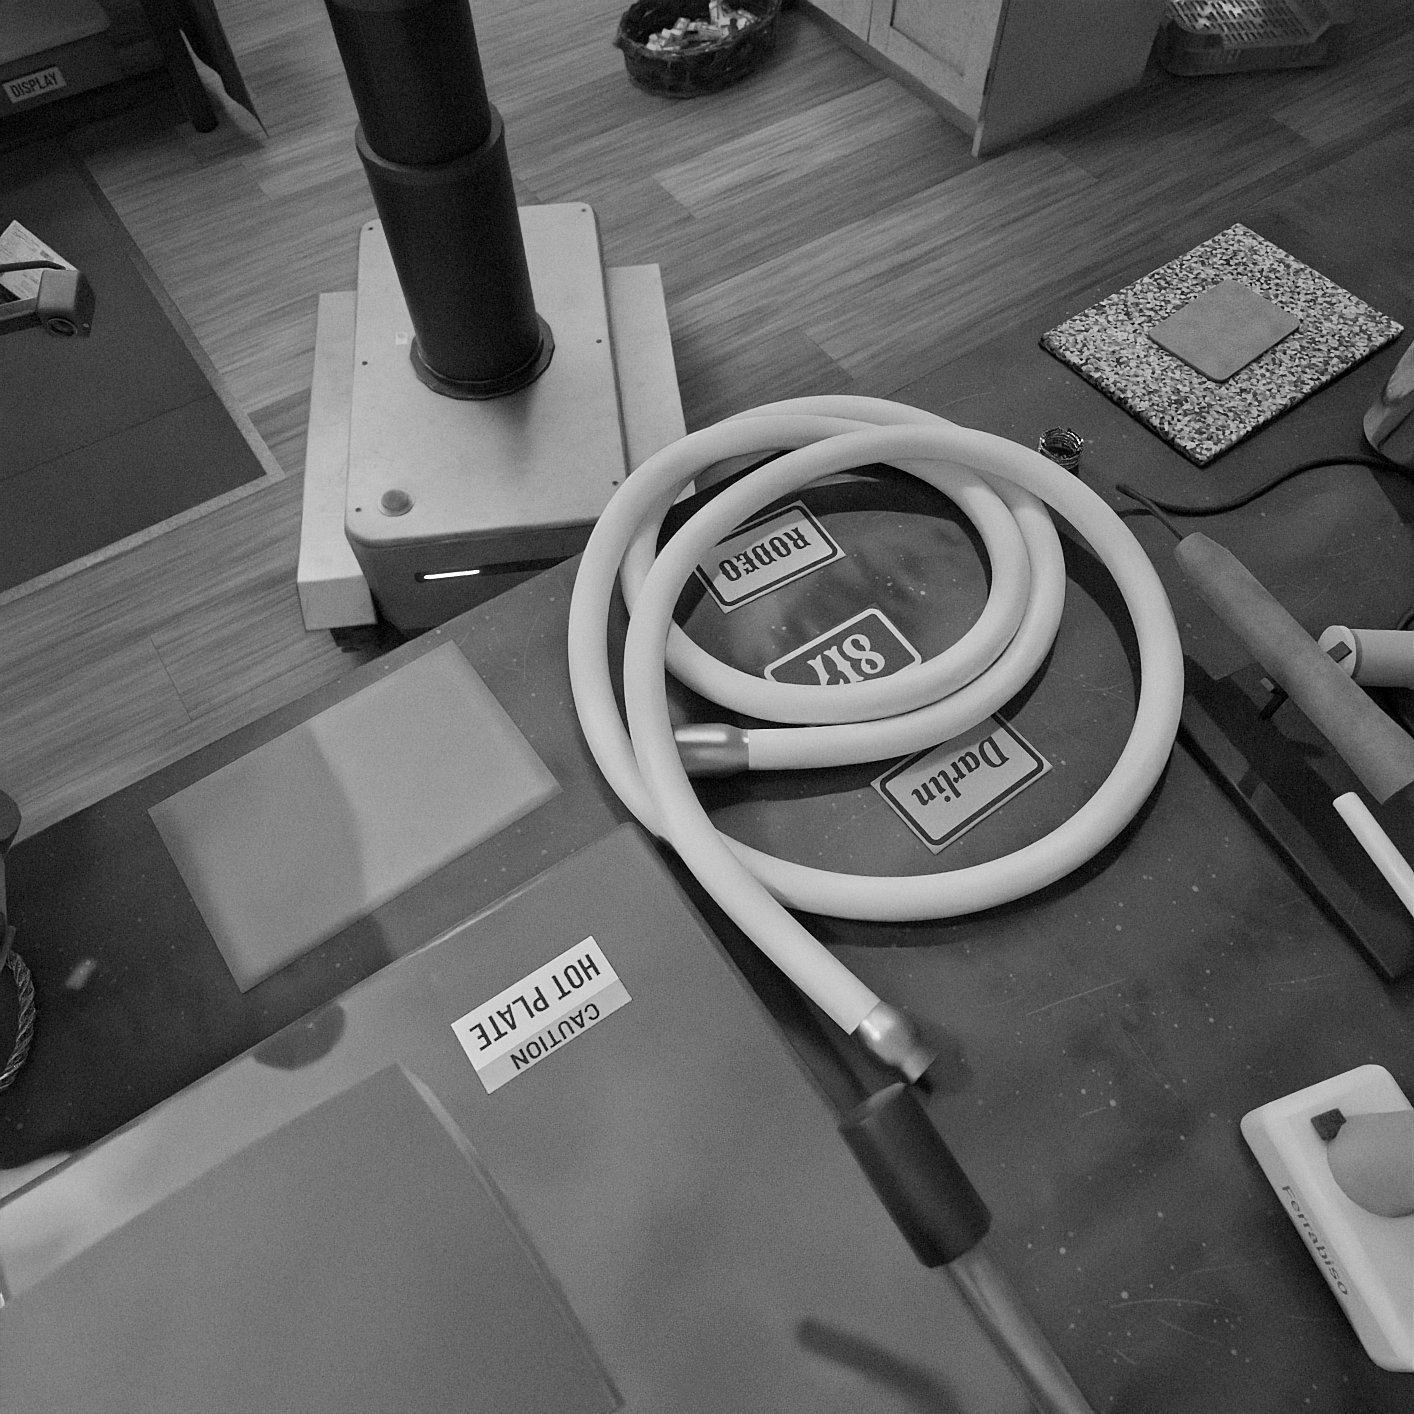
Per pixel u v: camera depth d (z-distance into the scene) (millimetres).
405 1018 393
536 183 2204
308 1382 144
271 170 2229
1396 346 613
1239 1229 382
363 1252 153
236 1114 376
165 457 1821
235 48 2464
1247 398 584
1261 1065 411
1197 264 641
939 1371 337
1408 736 420
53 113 2119
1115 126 2296
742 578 529
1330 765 467
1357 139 2266
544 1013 393
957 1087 407
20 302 472
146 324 1991
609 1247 355
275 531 1737
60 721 1558
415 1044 388
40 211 2161
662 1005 395
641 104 2346
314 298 2026
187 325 1987
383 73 1142
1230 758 469
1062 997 424
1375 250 656
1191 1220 383
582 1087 380
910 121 2309
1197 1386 358
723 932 438
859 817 464
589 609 491
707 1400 333
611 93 2368
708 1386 335
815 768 476
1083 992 425
